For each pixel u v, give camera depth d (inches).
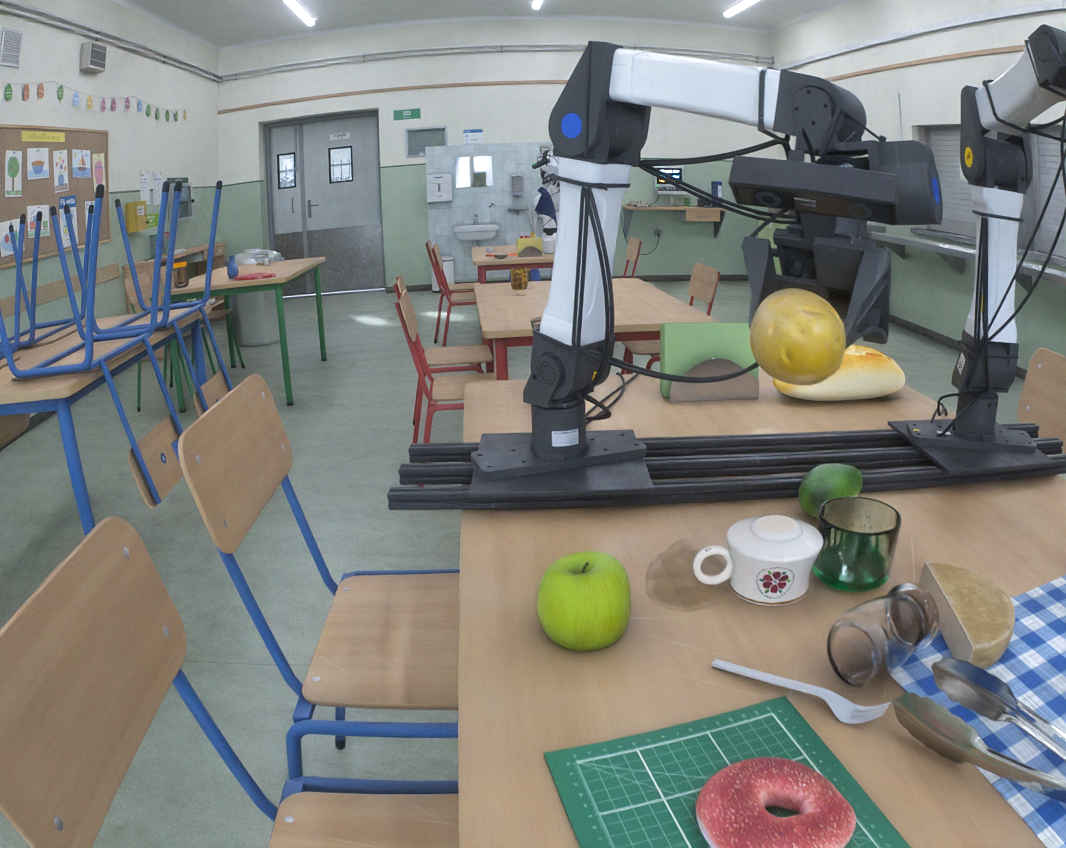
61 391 57.70
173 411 77.72
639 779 16.25
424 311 268.41
